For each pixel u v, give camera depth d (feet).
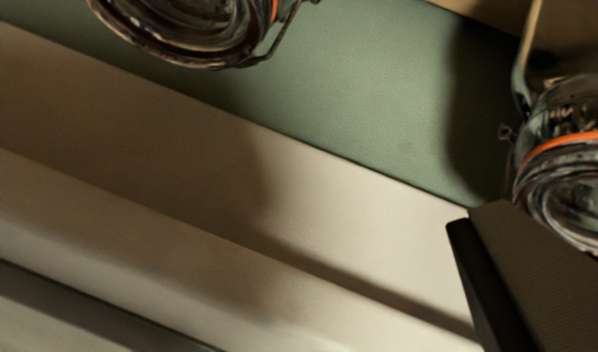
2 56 0.991
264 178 0.970
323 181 0.981
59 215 0.814
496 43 1.180
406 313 0.919
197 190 0.949
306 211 0.959
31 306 0.904
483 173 1.073
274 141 0.996
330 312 0.811
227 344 0.876
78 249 0.809
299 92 1.087
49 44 1.010
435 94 1.121
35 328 0.962
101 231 0.813
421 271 0.946
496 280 0.190
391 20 1.169
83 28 1.080
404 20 1.173
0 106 0.960
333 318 0.809
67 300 0.913
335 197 0.974
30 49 1.002
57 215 0.813
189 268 0.809
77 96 0.982
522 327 0.175
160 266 0.806
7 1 1.081
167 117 0.988
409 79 1.126
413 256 0.954
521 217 0.204
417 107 1.106
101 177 0.938
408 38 1.159
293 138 1.053
